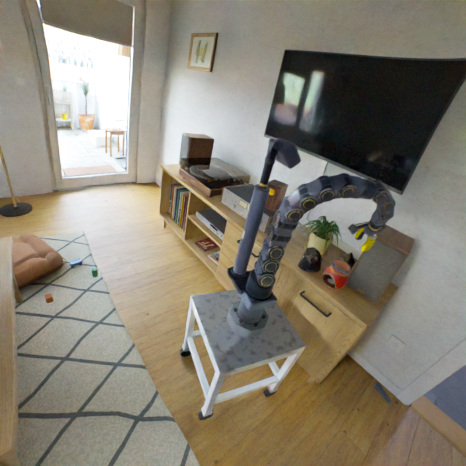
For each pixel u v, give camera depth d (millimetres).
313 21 1274
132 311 1489
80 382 1049
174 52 2432
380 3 1025
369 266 1015
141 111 2725
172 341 1372
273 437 1022
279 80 1473
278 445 997
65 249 1807
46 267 1494
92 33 2072
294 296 1197
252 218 833
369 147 1152
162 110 2847
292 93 1424
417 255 1116
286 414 1122
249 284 888
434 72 890
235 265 949
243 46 1709
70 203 2420
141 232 2247
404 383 1251
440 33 900
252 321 948
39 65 1984
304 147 1444
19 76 1899
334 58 1181
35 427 877
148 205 2718
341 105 1213
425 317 1125
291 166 739
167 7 2300
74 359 1132
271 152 731
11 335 766
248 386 1030
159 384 1141
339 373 1372
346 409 1185
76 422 915
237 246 1471
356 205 1326
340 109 1223
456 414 1266
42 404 941
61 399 971
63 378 1044
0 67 1818
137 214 2506
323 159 1364
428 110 928
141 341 1326
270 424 1070
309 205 667
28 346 1126
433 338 1108
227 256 1568
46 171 2400
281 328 1019
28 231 1898
